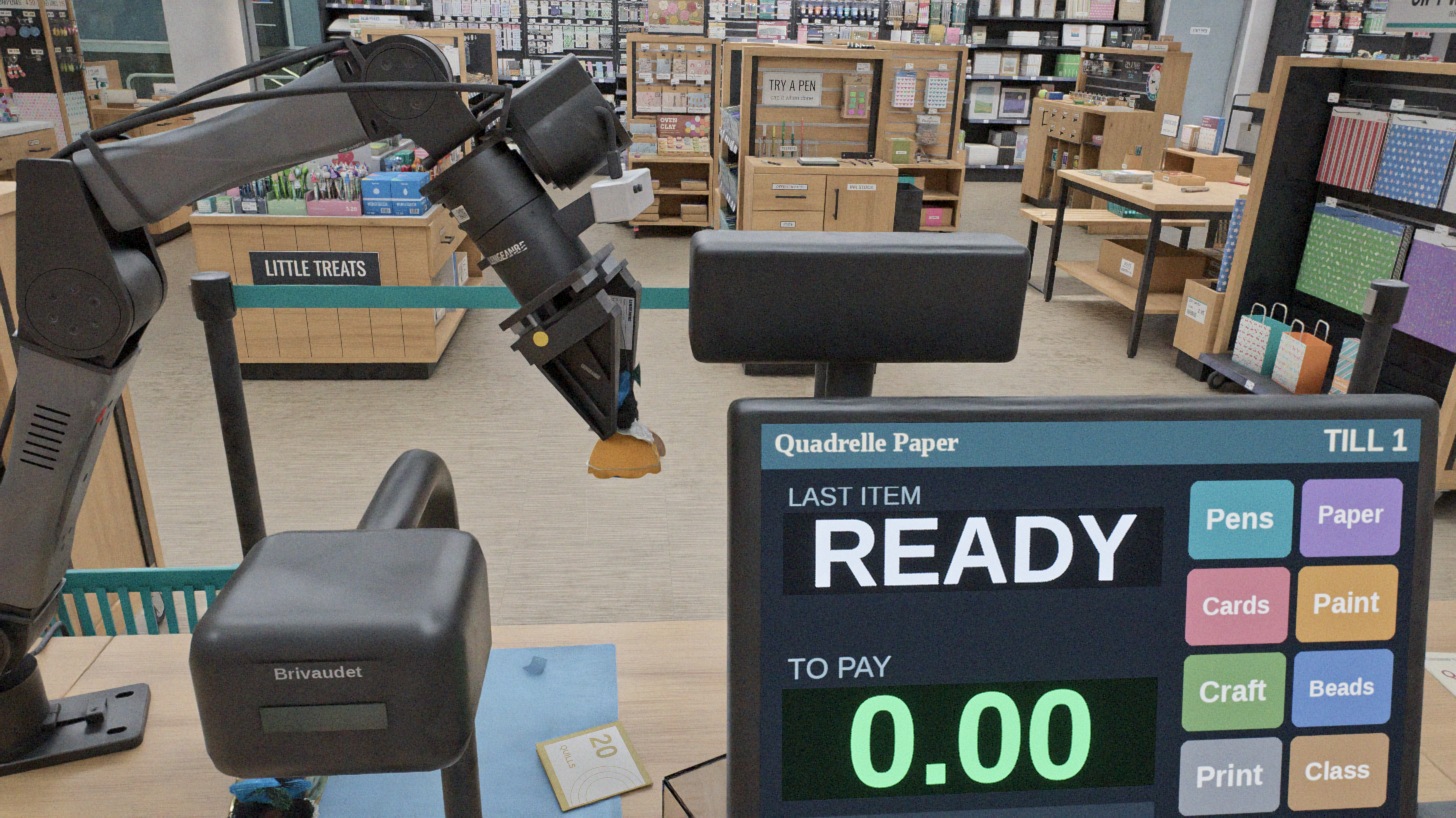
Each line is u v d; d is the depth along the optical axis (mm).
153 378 4166
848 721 482
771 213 4103
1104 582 489
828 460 472
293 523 3022
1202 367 4485
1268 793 507
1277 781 507
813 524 473
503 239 665
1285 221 4166
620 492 3285
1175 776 502
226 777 740
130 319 636
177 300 5285
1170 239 7685
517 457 3523
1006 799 494
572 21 9867
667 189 7084
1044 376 4523
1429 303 3493
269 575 347
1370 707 509
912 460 476
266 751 331
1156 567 491
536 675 865
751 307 544
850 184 4088
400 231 3975
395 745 335
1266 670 502
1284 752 506
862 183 4091
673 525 3080
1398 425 498
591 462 732
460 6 9655
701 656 899
